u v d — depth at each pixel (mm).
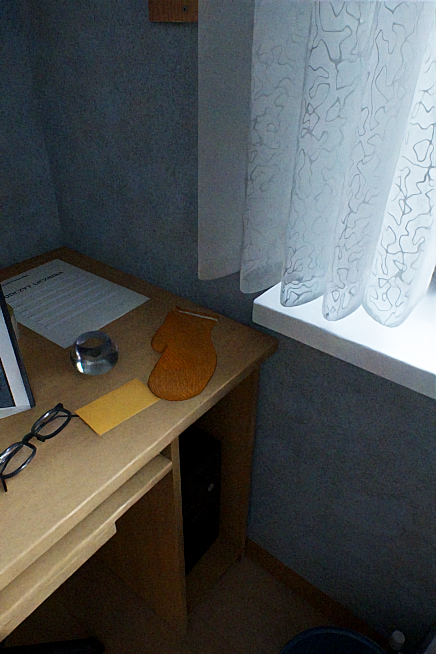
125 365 733
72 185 1019
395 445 766
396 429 750
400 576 901
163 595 1026
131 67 767
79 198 1024
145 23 712
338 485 899
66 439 603
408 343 605
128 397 668
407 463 766
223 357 754
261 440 992
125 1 717
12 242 1038
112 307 877
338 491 907
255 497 1106
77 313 858
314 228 644
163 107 762
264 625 1092
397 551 875
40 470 562
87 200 1008
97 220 1018
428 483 757
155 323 835
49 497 530
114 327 823
